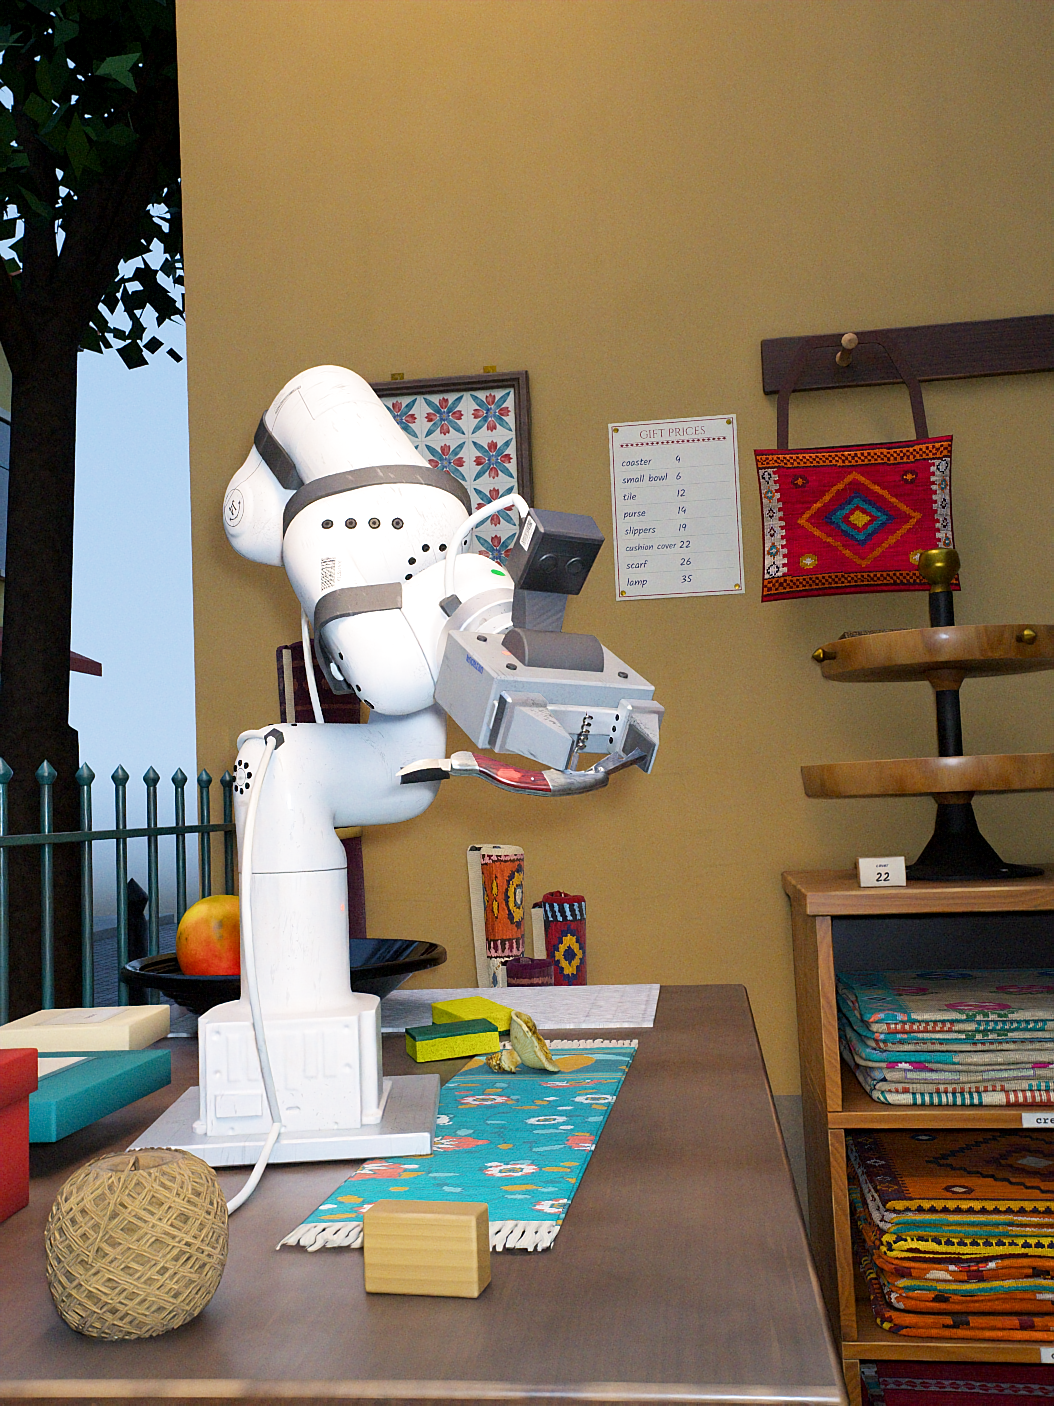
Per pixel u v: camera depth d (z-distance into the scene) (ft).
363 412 3.114
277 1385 1.879
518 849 6.635
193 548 7.726
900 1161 6.202
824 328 7.367
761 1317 2.033
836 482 7.007
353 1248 2.423
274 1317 2.113
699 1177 2.781
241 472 3.357
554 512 2.536
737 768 7.260
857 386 7.284
